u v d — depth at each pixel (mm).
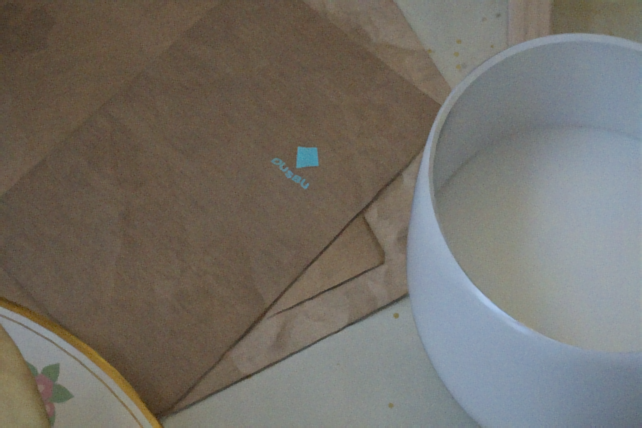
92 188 778
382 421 709
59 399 686
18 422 572
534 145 754
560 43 729
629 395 634
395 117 807
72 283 745
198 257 755
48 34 840
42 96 814
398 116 807
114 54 832
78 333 729
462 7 857
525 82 742
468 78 712
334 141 796
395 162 789
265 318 739
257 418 710
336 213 769
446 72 830
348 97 814
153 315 736
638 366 629
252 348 729
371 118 806
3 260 753
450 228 725
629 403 636
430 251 667
